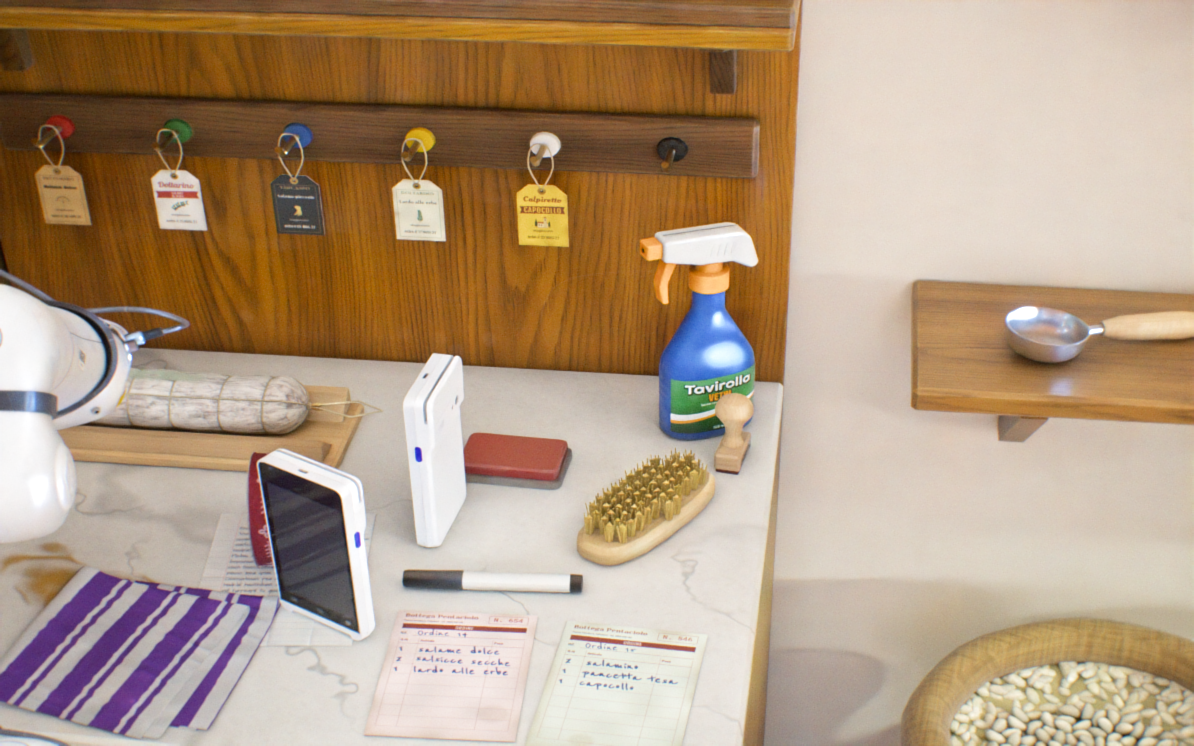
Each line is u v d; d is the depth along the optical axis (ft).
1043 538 6.037
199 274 5.746
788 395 5.821
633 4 4.419
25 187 5.632
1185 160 5.152
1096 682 5.776
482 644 4.649
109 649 4.636
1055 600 6.191
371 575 4.904
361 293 5.710
